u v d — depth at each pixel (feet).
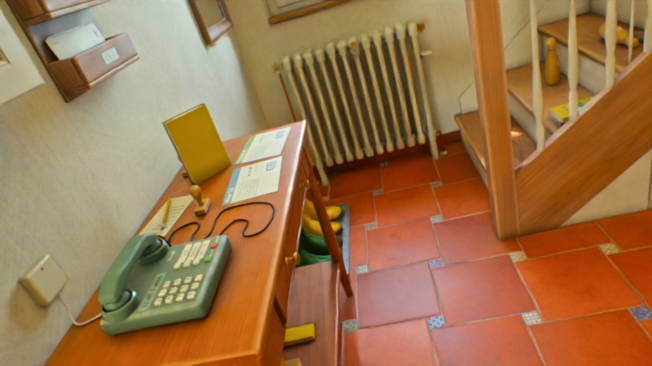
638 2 6.240
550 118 6.148
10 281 2.612
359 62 7.795
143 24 4.865
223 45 7.331
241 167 4.352
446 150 8.867
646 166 5.620
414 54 7.725
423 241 6.655
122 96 4.163
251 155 4.548
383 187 8.316
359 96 8.606
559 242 5.866
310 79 8.466
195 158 4.236
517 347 4.728
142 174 4.193
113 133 3.900
